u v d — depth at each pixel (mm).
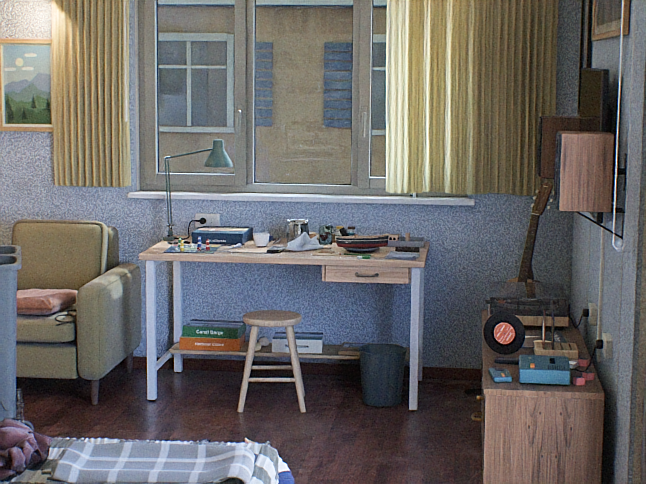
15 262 5455
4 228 7209
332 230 6930
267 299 7094
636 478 4312
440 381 6990
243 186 7101
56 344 6439
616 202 4837
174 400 6554
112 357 6534
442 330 7007
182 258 6376
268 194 7026
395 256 6324
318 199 6927
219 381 6946
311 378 7029
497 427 4659
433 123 6821
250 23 6975
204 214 7040
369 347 6626
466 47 6744
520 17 6675
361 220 6975
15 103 7099
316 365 7101
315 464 5544
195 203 7067
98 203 7128
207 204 7058
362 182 7002
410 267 6294
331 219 6993
